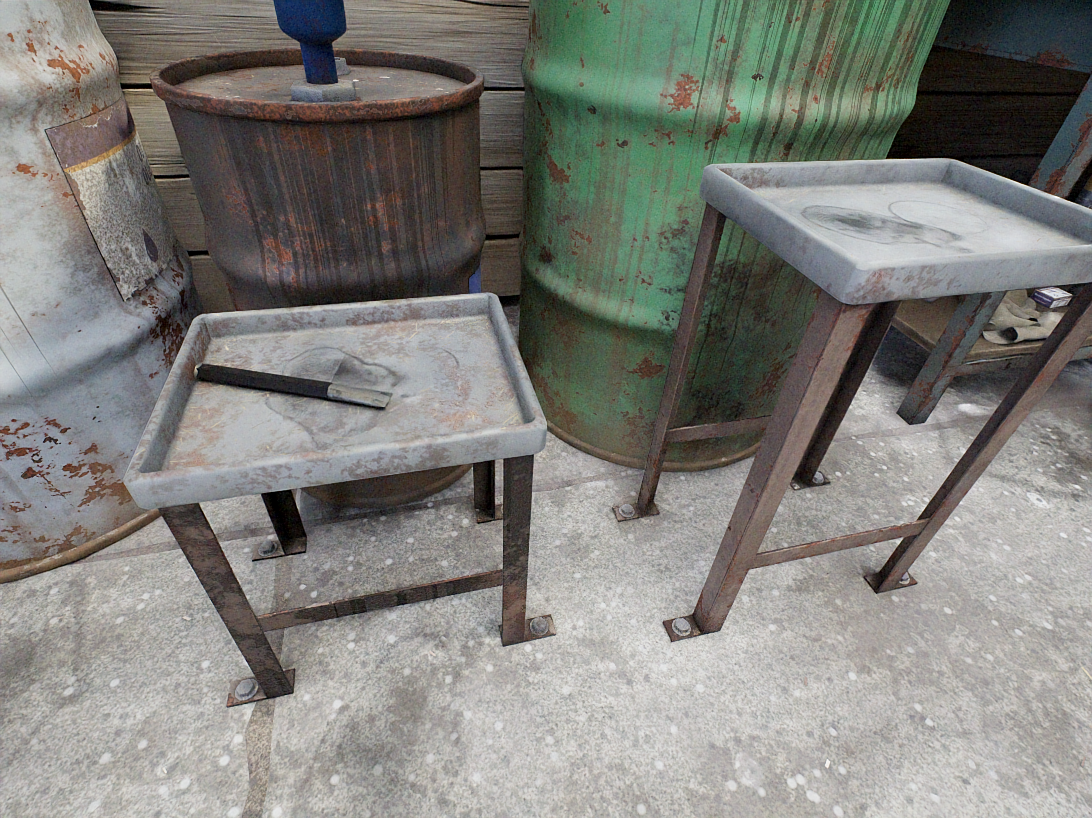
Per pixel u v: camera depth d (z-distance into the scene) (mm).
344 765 628
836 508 966
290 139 568
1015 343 1103
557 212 846
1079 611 831
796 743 669
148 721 653
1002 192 623
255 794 607
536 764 638
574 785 624
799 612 806
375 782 617
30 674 687
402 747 645
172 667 702
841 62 626
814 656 756
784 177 634
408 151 617
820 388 507
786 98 639
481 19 1038
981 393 1257
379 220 641
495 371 610
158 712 661
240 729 653
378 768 627
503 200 1258
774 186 638
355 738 650
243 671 703
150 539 848
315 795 605
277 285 667
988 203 638
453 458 494
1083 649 783
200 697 676
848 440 1114
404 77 789
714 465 1018
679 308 815
